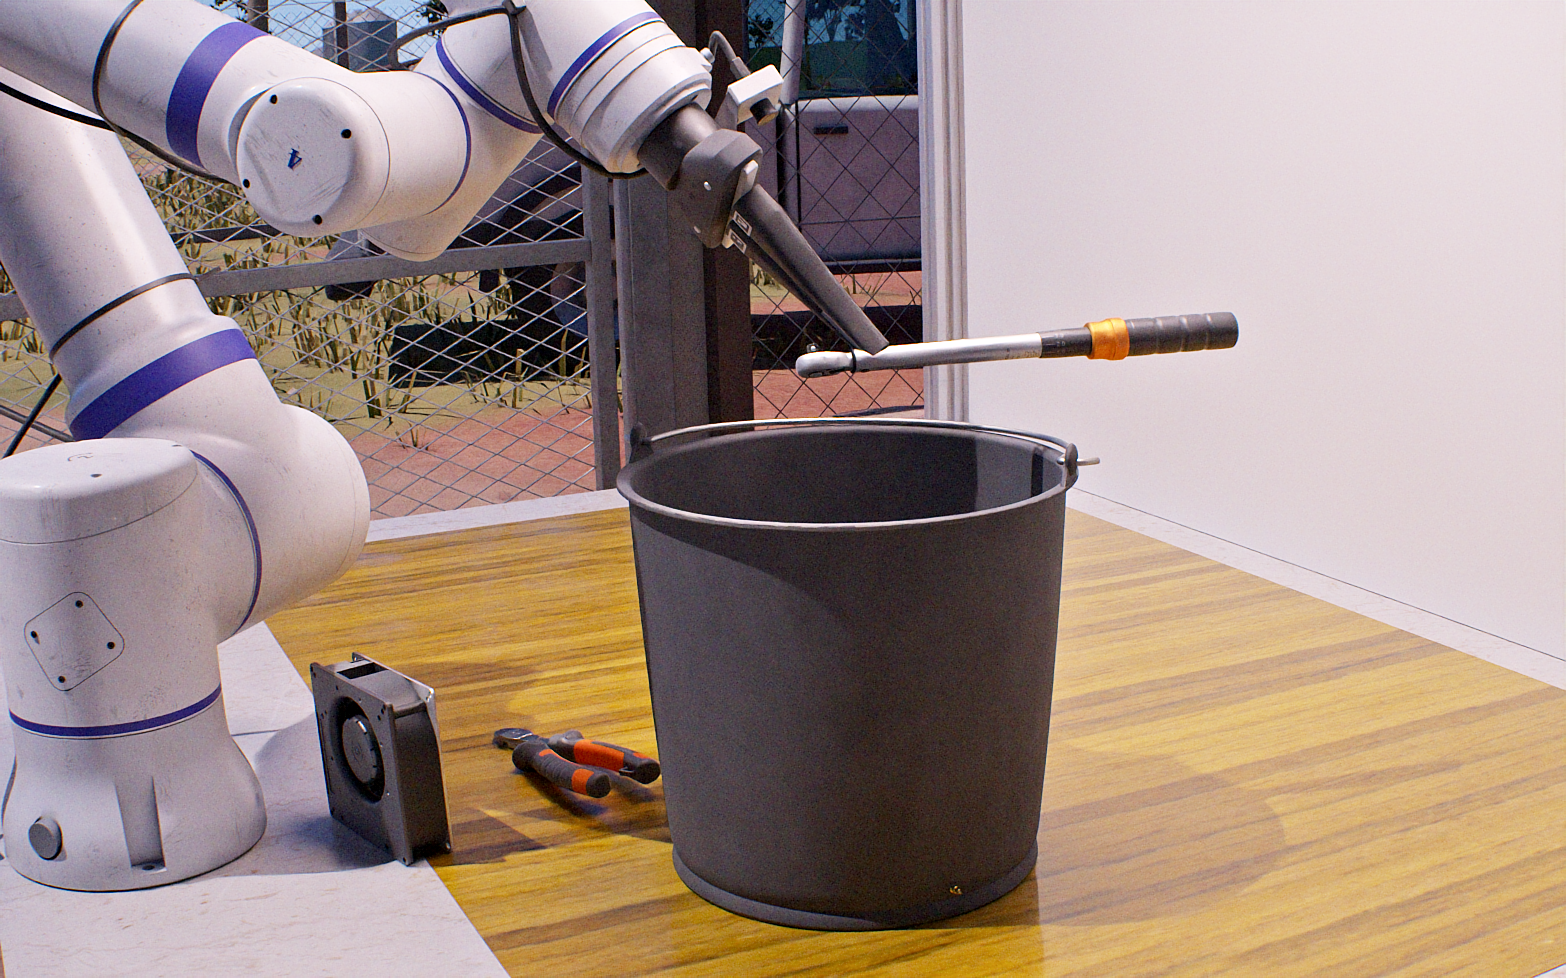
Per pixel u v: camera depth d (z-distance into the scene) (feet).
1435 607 5.718
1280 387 6.291
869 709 3.619
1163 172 6.725
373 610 6.096
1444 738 4.674
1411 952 3.544
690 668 3.743
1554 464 5.180
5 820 4.062
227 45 3.716
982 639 3.658
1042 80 7.354
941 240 8.049
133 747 3.977
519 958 3.675
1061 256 7.410
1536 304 5.163
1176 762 4.613
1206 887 3.901
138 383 4.376
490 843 4.240
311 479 4.584
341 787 4.311
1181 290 6.728
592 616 5.982
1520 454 5.302
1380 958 3.531
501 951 3.705
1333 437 6.073
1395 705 4.934
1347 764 4.540
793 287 4.036
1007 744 3.782
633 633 5.796
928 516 4.395
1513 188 5.178
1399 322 5.709
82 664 3.902
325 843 4.246
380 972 3.617
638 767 4.461
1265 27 6.083
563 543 6.891
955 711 3.669
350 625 5.936
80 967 3.599
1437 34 5.359
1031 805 3.934
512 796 4.518
